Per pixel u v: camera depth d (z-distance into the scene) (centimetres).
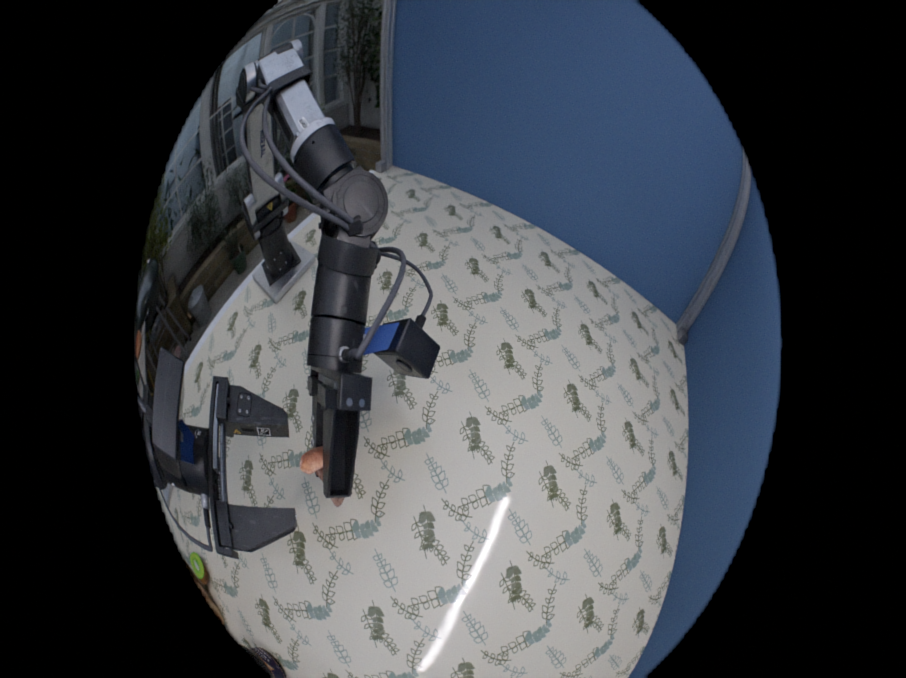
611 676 17.0
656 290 57.9
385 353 27.3
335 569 26.7
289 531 18.2
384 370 42.9
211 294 151.7
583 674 19.2
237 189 158.5
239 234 163.4
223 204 156.6
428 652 22.6
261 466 31.4
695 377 44.8
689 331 53.0
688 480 34.9
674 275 52.0
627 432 41.1
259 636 15.7
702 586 14.2
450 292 53.0
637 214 50.9
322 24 141.4
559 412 42.3
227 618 13.0
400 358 25.8
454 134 64.5
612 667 18.3
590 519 33.3
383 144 73.8
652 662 11.7
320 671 16.9
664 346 53.3
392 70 57.8
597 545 31.1
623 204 51.9
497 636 24.5
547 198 62.8
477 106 56.5
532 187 63.2
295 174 16.7
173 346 111.0
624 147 43.8
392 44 51.5
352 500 32.1
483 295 53.5
